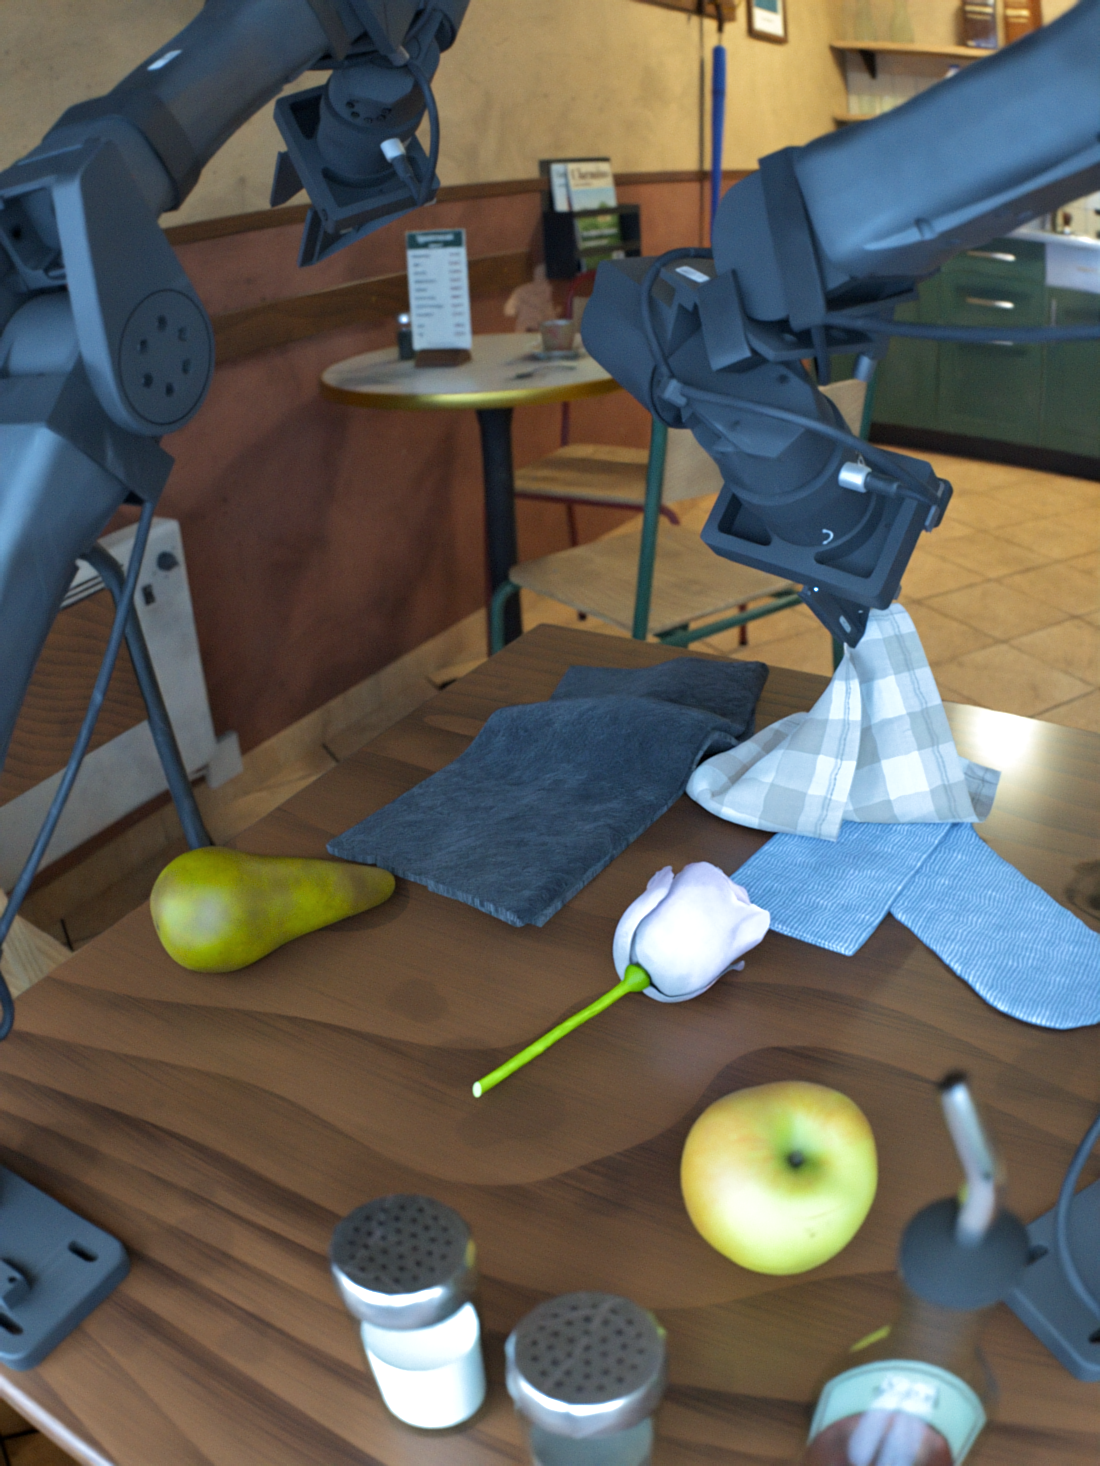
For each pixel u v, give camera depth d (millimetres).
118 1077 510
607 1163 461
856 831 656
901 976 552
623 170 2899
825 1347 373
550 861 633
